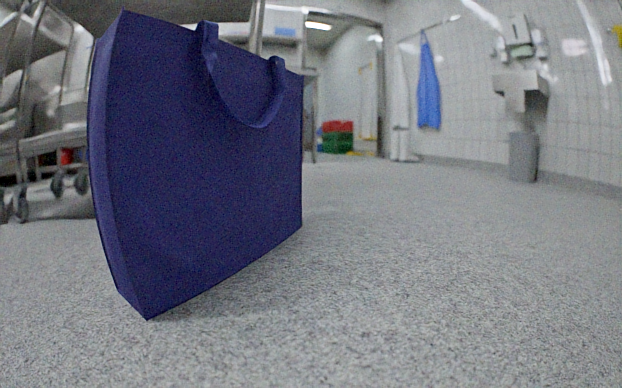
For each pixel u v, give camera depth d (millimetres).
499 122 1741
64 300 173
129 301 223
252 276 338
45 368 63
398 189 1050
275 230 458
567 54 912
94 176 179
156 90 208
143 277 209
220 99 277
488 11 1494
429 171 1863
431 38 2332
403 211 698
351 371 173
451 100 2262
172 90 228
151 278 219
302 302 282
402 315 249
